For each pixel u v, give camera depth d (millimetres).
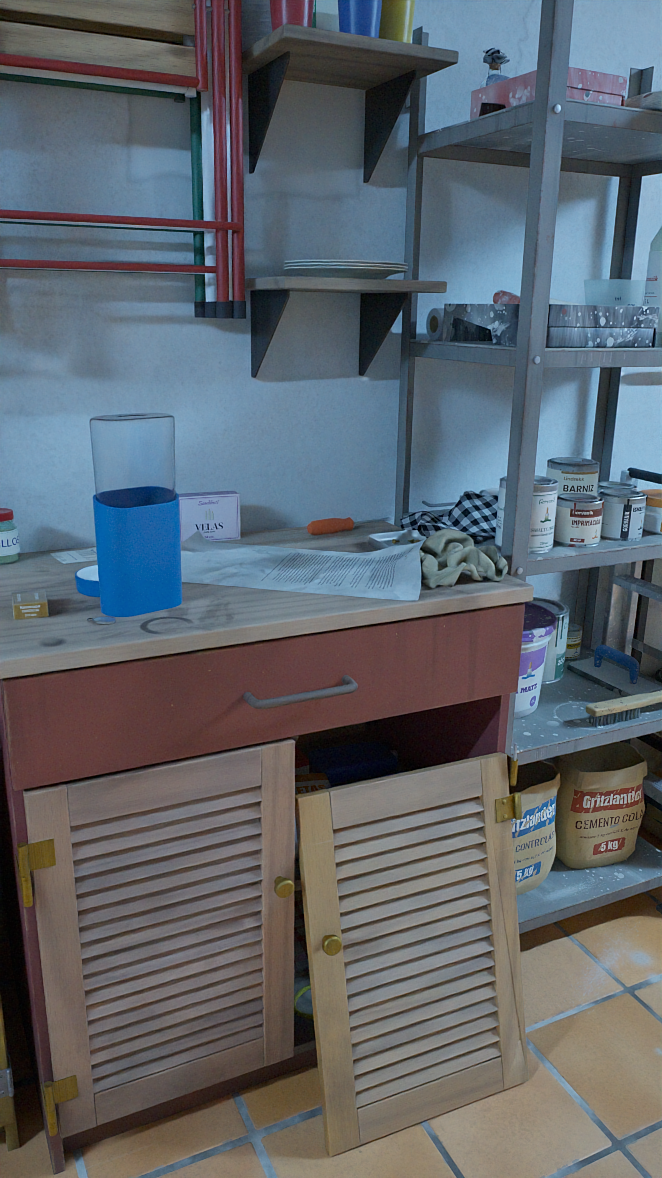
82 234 1446
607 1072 1553
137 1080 1338
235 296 1455
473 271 1770
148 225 1360
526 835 1774
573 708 1795
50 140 1387
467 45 1633
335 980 1372
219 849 1290
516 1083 1517
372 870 1391
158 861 1254
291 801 1312
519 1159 1390
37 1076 1414
